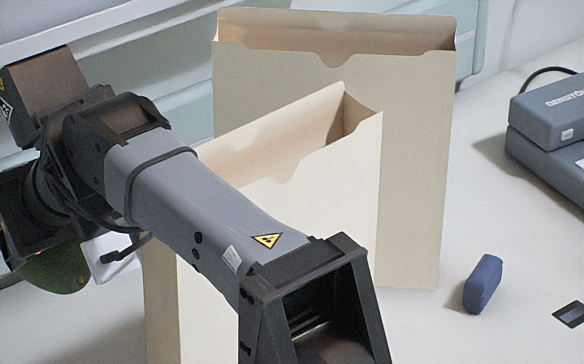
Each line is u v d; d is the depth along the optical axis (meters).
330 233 1.379
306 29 1.496
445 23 1.479
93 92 1.141
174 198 1.009
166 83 1.633
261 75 1.471
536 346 1.538
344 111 1.392
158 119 1.077
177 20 1.510
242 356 0.964
